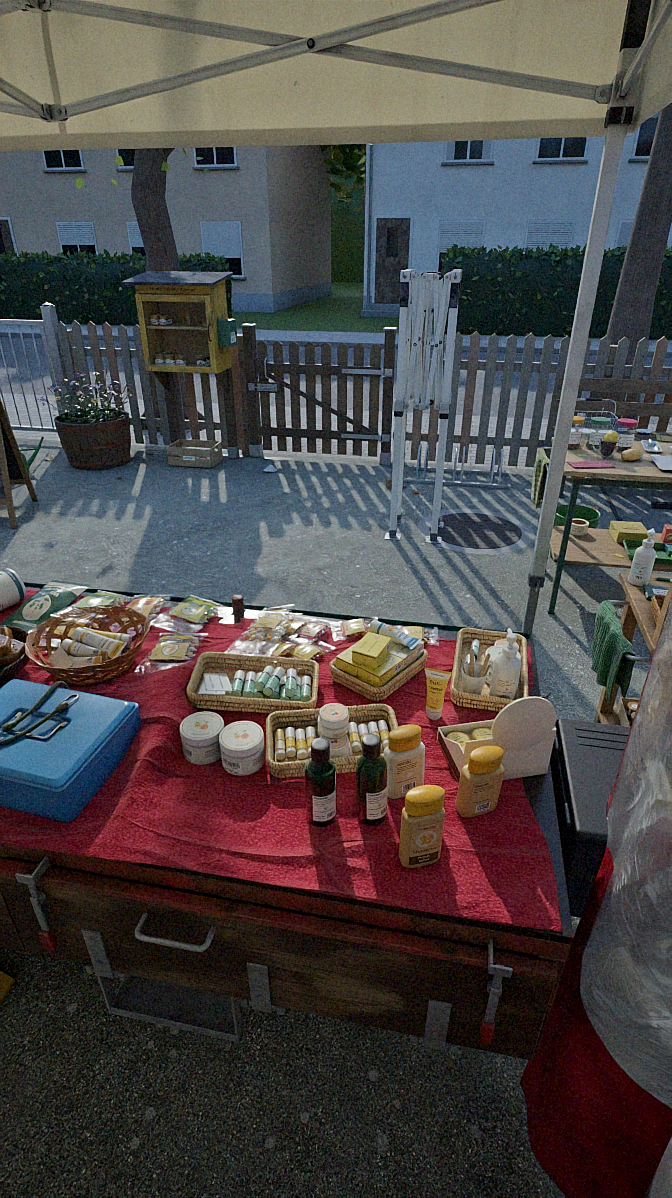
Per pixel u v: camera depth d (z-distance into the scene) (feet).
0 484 13.530
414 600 11.040
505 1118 4.456
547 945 2.981
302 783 3.748
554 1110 3.780
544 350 15.822
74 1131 4.382
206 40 5.121
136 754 3.853
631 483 9.354
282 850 3.327
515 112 4.954
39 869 3.367
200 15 5.055
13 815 3.525
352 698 4.460
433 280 10.942
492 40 4.774
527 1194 4.098
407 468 17.711
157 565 12.224
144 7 5.108
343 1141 4.338
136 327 17.547
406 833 3.108
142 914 3.411
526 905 3.051
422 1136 4.364
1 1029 4.952
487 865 3.251
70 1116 4.457
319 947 3.236
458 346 16.167
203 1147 4.306
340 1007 3.478
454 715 4.300
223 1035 4.087
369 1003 3.401
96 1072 4.696
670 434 15.444
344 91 5.105
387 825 3.476
